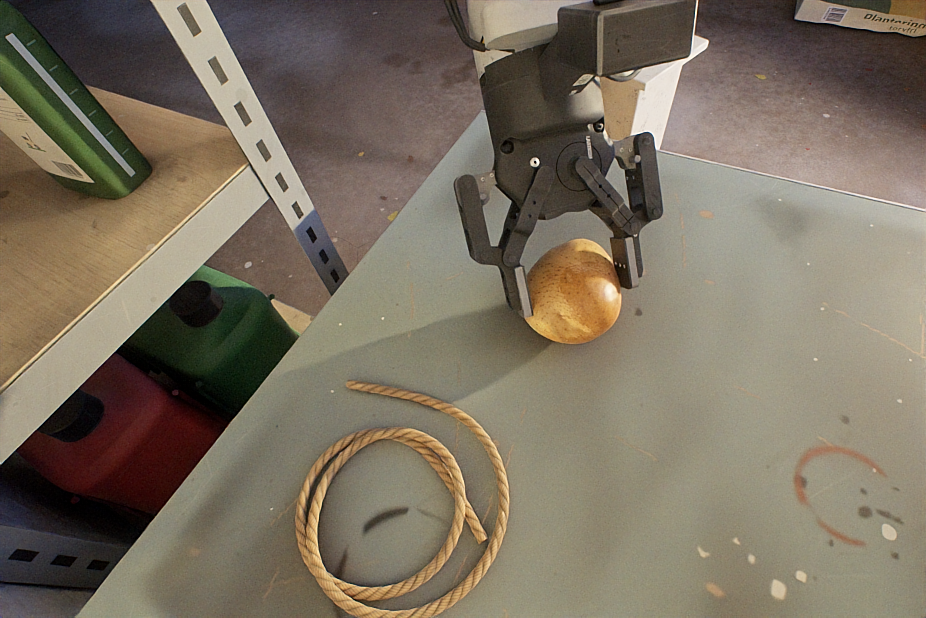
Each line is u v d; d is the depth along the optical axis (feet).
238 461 1.141
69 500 2.106
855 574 0.891
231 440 1.173
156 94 7.658
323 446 1.139
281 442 1.156
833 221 1.353
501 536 0.970
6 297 1.196
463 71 7.079
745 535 0.944
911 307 1.180
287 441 1.156
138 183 1.384
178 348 1.925
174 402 1.933
